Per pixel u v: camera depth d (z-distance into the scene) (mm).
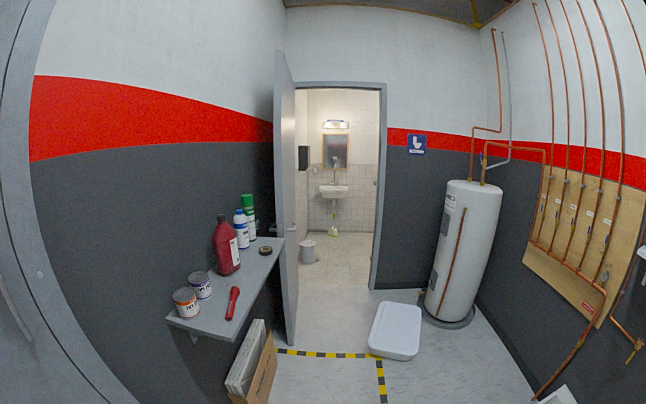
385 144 1889
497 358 1117
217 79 784
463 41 1527
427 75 1687
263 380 1018
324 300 2139
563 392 374
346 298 2167
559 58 623
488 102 1650
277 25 1465
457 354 1292
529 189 1212
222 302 635
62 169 210
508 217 1483
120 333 327
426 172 1932
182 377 519
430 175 1935
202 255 773
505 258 1477
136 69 361
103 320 285
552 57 685
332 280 2496
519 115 1236
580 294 585
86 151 269
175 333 548
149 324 441
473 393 904
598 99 409
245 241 992
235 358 960
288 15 1619
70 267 224
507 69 1209
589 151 580
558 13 424
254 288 727
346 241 3568
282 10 1526
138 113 411
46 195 173
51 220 186
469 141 1808
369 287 2300
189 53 561
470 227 1418
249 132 1211
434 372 1183
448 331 1562
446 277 1614
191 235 705
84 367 128
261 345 1140
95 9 153
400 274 2228
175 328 554
